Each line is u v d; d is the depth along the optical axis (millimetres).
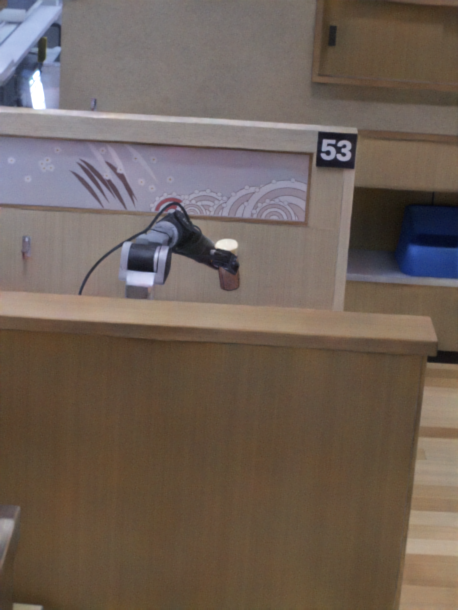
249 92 5681
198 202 3965
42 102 5272
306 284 4005
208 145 3892
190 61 5647
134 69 5658
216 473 2334
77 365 2282
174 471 2334
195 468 2332
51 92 5840
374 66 5659
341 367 2280
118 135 3886
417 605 4201
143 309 2303
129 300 2338
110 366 2282
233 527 2362
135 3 5583
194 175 3944
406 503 2346
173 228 3323
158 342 2270
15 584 2396
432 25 5610
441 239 6024
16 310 2264
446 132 5720
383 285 5887
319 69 5665
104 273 4000
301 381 2287
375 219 6150
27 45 6044
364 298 5904
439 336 5948
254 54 5637
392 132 5698
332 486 2339
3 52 5868
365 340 2252
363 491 2341
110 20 5603
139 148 3923
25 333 2268
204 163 3934
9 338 2270
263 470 2332
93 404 2301
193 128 3879
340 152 3888
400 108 5694
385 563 2379
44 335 2268
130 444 2321
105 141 3903
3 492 2347
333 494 2343
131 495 2347
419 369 2280
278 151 3908
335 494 2343
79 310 2281
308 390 2291
